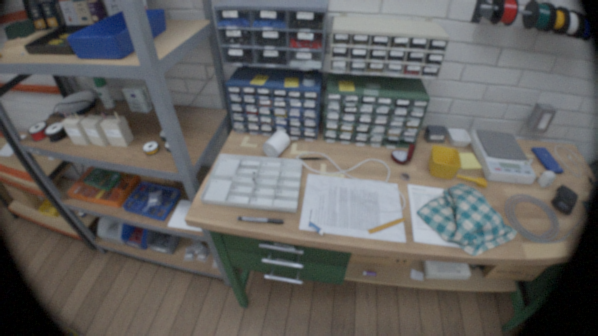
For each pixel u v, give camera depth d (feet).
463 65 3.082
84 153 3.249
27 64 2.440
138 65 2.215
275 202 2.730
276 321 4.271
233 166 3.144
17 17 3.619
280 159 3.134
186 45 2.692
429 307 4.329
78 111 3.874
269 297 4.595
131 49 2.408
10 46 2.867
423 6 2.796
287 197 2.709
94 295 4.460
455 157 2.988
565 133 3.302
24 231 5.388
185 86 3.976
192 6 3.238
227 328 4.172
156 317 4.256
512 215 2.493
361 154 3.281
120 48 2.262
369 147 3.380
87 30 2.473
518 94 3.142
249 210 2.665
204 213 2.639
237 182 2.866
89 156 3.205
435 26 2.745
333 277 3.139
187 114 3.914
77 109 3.910
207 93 3.982
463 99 3.332
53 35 2.903
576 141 3.330
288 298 4.578
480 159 3.068
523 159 2.871
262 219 2.534
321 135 3.584
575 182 2.743
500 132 3.264
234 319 4.291
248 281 4.827
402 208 2.629
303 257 2.957
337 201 2.734
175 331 4.094
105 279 4.733
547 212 2.456
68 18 3.273
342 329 4.144
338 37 2.674
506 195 2.699
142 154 3.237
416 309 4.323
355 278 4.176
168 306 4.421
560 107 3.109
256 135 3.605
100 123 3.159
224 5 2.702
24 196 5.105
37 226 5.550
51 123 3.789
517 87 3.094
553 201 2.518
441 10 2.782
